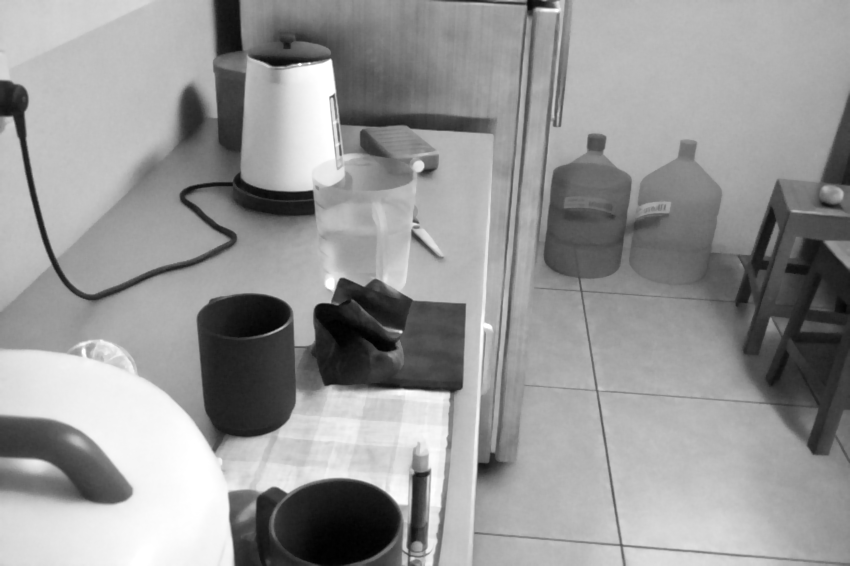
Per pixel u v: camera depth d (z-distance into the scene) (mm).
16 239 1050
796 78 3012
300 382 907
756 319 2623
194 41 1627
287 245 1209
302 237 1234
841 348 2155
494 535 1943
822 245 2304
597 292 2998
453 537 720
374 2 1658
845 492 2110
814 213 2484
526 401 2404
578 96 3102
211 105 1752
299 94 1251
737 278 3128
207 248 1192
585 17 2983
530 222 1825
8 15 1000
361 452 812
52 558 350
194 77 1641
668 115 3104
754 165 3156
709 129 3113
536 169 1774
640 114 3111
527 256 1858
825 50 2964
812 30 2940
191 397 882
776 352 2494
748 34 2963
